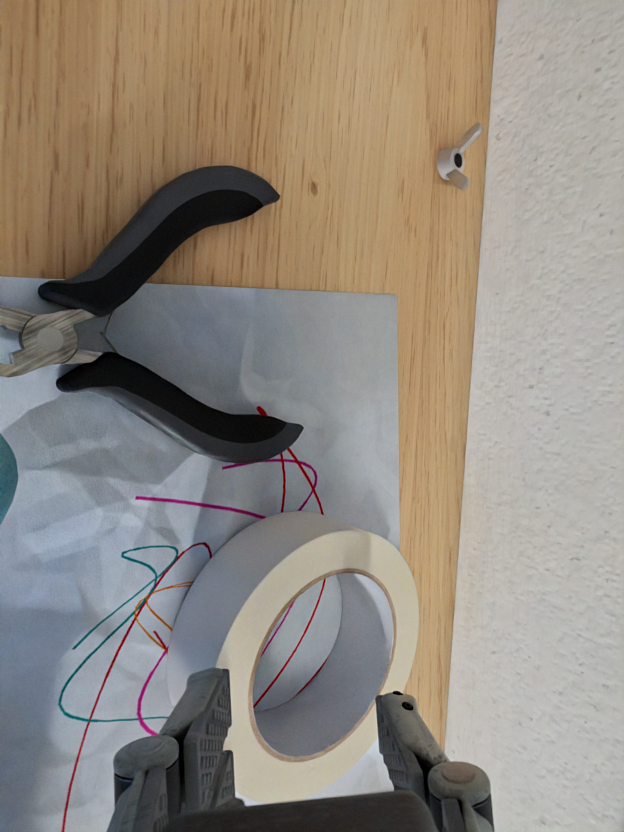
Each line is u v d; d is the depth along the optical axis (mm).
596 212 269
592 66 269
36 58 164
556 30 283
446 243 299
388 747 157
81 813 195
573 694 282
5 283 164
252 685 195
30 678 180
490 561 320
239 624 189
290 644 252
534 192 294
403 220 275
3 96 160
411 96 270
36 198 168
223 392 216
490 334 317
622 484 262
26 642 178
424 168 281
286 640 250
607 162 264
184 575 213
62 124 171
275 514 238
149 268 181
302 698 254
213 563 216
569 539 282
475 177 310
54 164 170
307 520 230
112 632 196
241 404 222
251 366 224
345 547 219
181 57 193
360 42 245
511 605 310
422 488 306
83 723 193
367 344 266
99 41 175
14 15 160
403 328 283
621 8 258
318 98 233
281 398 235
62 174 172
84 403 182
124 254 175
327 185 241
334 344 252
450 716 345
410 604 250
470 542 331
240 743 194
